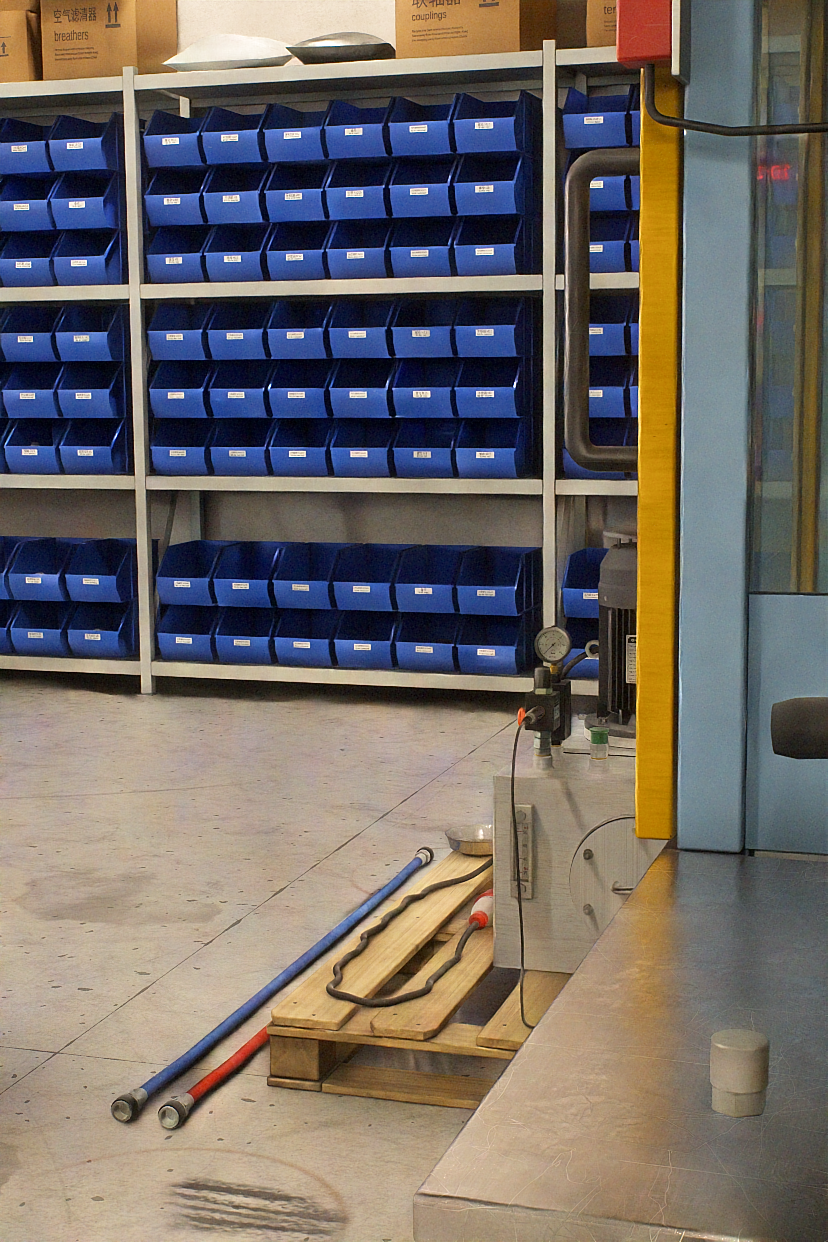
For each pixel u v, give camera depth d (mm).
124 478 6602
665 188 1114
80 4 6503
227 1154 2788
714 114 1096
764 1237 649
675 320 1124
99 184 6877
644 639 1155
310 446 6767
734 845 1152
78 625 6851
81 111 6967
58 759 5603
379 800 5037
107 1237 2526
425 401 6256
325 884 4229
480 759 5545
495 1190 688
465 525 6779
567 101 6023
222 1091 3030
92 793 5152
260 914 4003
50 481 6691
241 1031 3301
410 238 6397
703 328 1115
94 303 7056
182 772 5407
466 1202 680
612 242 5990
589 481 6100
